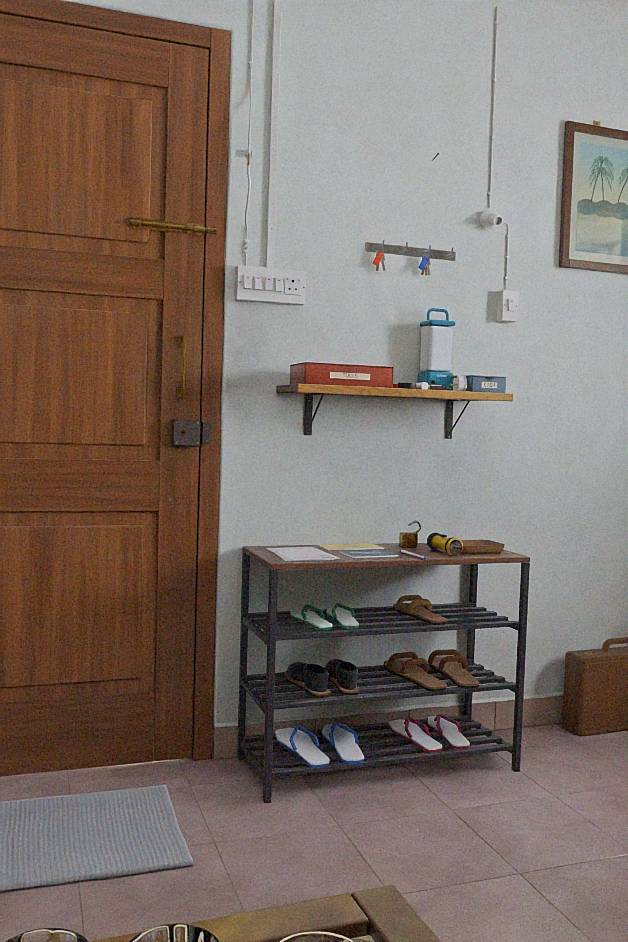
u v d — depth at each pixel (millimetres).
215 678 2350
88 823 1948
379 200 2417
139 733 2289
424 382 2312
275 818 2016
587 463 2709
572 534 2707
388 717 2522
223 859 1819
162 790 2126
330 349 2397
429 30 2436
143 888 1696
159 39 2194
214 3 2229
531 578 2666
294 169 2329
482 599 2612
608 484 2741
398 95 2416
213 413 2298
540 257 2604
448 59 2461
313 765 2152
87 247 2175
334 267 2385
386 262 2436
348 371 2224
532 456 2639
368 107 2389
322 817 2028
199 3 2216
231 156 2269
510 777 2294
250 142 2284
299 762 2198
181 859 1794
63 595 2203
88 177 2158
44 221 2130
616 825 2030
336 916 787
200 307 2271
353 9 2356
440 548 2317
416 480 2512
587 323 2676
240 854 1842
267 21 2278
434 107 2456
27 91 2097
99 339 2192
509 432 2606
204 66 2234
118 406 2219
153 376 2251
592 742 2571
